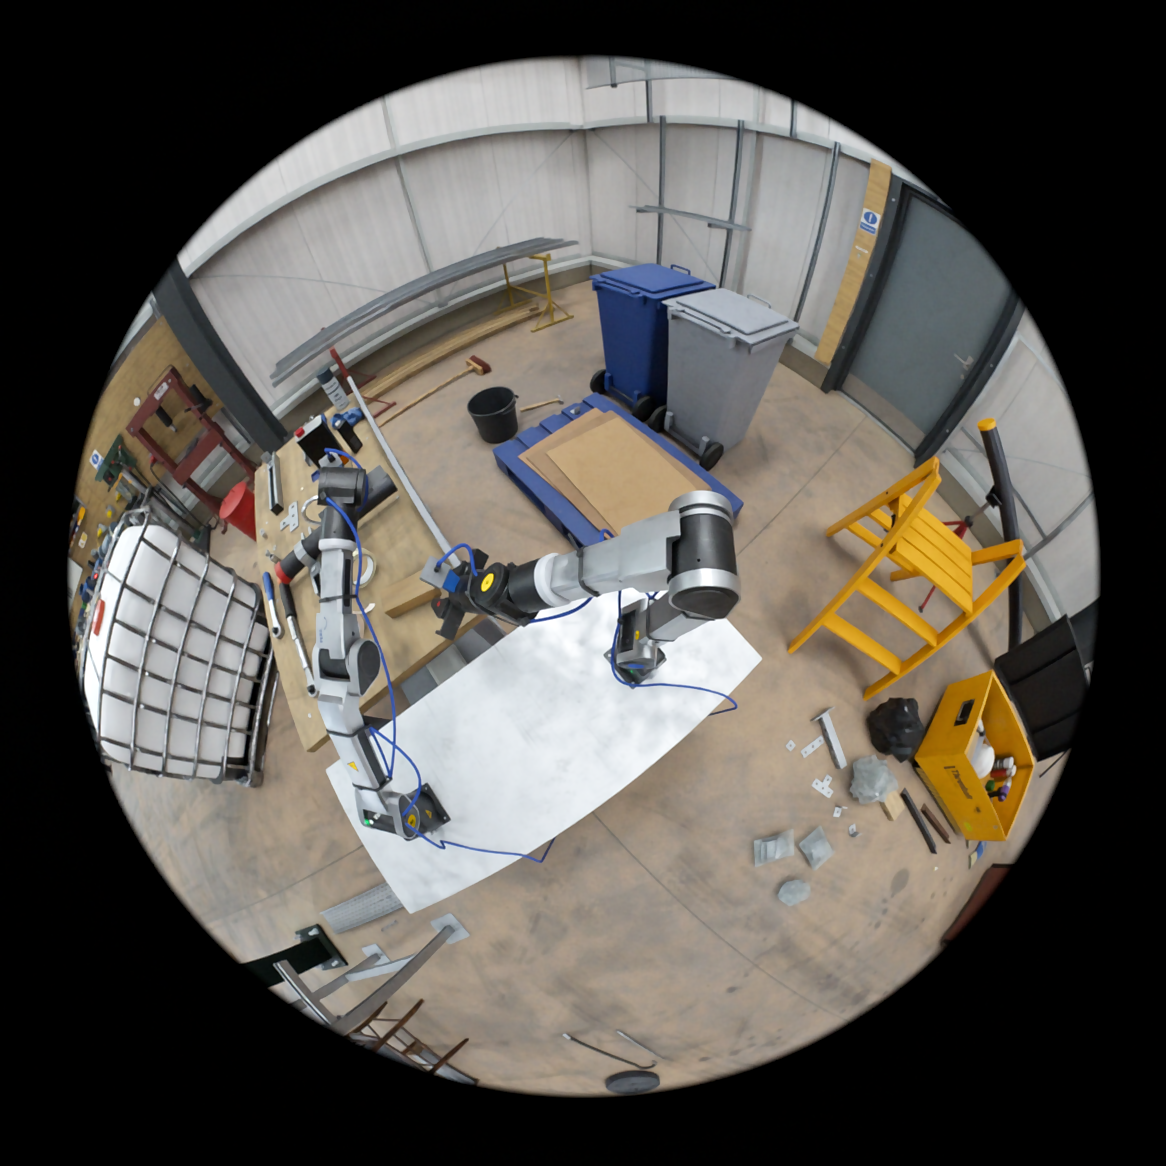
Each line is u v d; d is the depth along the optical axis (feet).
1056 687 1.670
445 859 1.667
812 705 4.534
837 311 5.673
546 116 4.655
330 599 1.307
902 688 4.394
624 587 1.101
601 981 2.856
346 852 3.779
